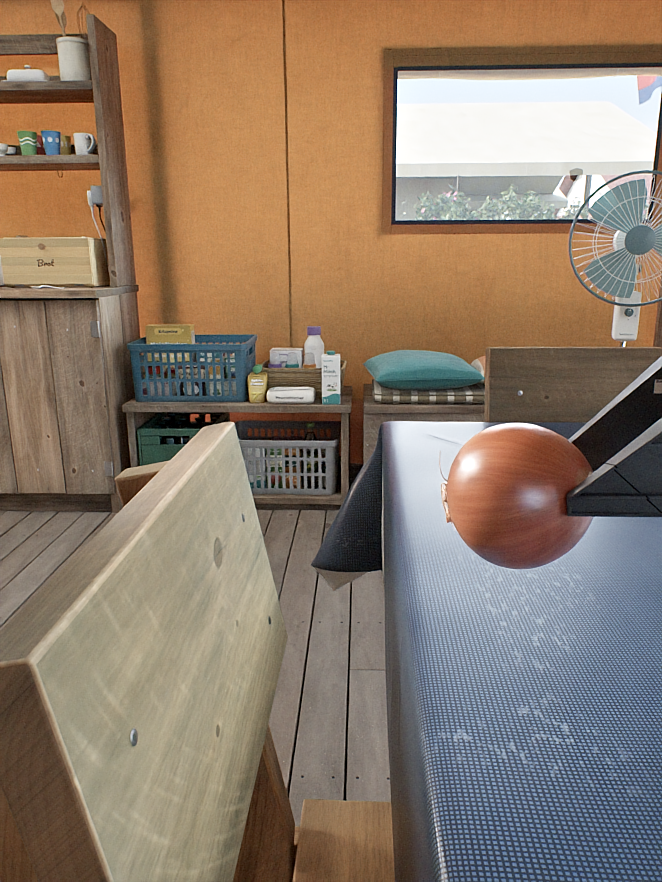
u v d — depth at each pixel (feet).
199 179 9.550
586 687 1.297
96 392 8.617
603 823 0.985
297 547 8.035
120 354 9.135
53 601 0.978
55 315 8.379
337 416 10.421
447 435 3.113
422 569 1.767
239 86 9.205
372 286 9.849
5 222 9.842
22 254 8.737
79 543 8.179
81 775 0.881
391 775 2.008
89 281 8.797
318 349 9.355
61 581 1.043
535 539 1.117
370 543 3.522
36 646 0.850
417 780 1.138
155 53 9.151
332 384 8.710
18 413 8.728
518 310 9.837
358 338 10.033
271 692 1.870
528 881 0.887
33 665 0.823
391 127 9.287
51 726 0.840
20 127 9.470
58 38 8.426
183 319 10.073
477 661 1.370
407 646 1.454
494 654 1.397
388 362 8.637
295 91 9.242
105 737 0.958
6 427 8.783
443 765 1.088
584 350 3.597
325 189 9.563
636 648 1.426
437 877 0.906
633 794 1.039
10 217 9.815
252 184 9.509
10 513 9.151
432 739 1.148
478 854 0.925
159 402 8.961
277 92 9.246
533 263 9.665
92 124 9.409
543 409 3.625
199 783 1.259
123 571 1.109
